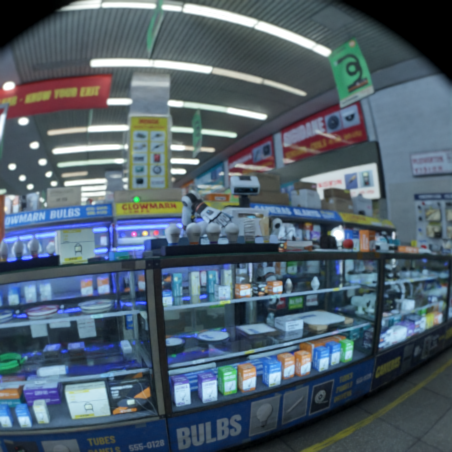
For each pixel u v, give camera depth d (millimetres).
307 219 3065
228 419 1250
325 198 3567
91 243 1192
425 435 1157
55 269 900
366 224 3461
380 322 1573
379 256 1485
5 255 873
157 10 1828
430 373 1849
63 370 963
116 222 2349
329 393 1483
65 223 2184
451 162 3546
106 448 1056
